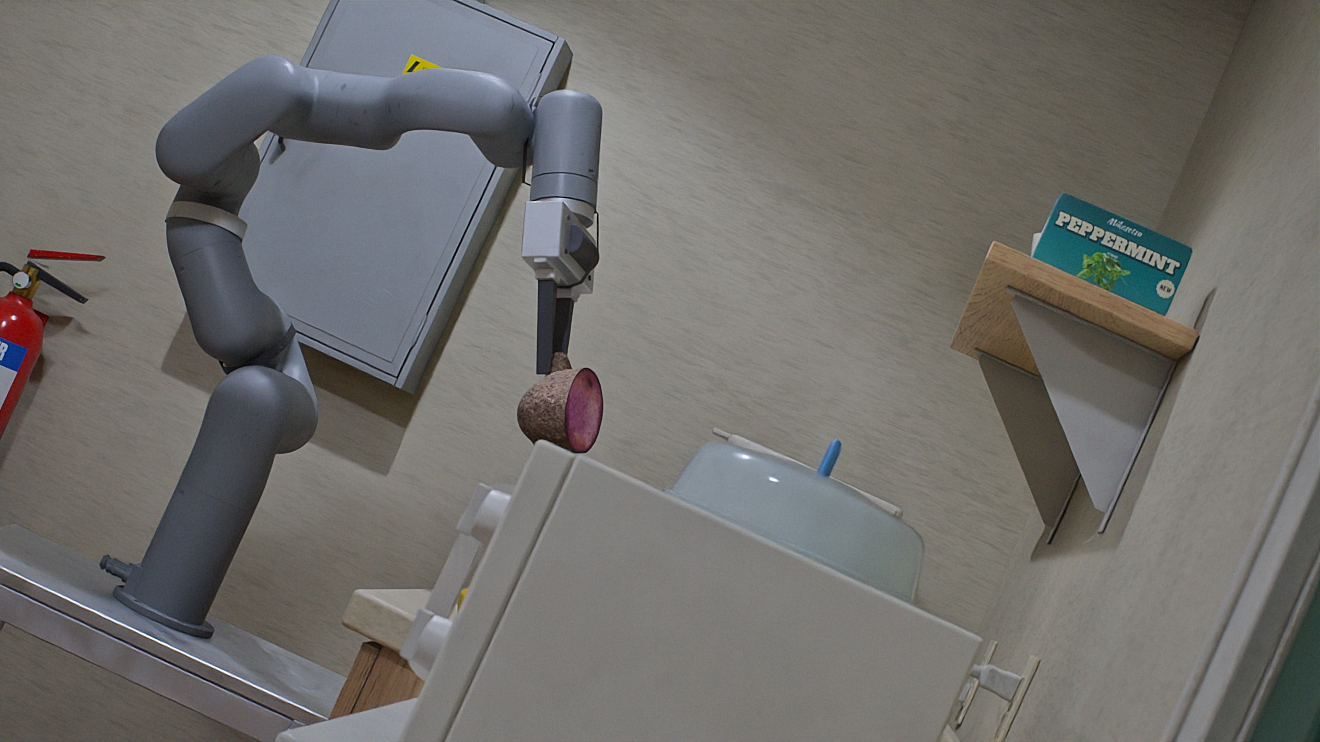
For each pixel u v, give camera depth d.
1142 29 3.175
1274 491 1.060
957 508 3.133
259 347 2.466
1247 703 0.991
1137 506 1.822
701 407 3.185
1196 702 1.042
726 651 1.432
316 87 2.418
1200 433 1.623
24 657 3.248
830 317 3.179
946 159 3.185
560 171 2.339
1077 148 3.168
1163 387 2.006
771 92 3.221
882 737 1.417
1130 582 1.642
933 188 3.183
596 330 3.211
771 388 3.177
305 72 2.408
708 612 1.436
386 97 2.387
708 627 1.435
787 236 3.197
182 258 2.442
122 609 2.350
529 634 1.446
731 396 3.182
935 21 3.207
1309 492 0.999
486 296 3.232
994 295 2.125
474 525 1.497
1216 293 1.943
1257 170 2.054
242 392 2.395
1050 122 3.175
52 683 3.240
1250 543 1.062
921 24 3.209
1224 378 1.624
